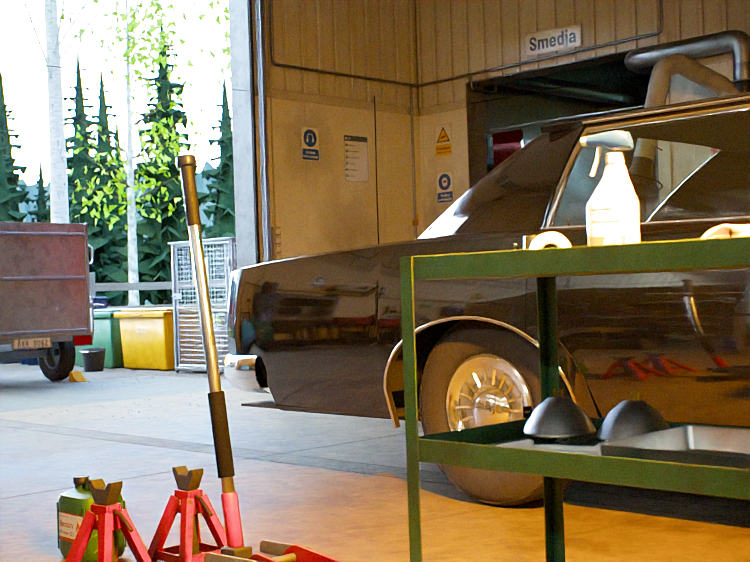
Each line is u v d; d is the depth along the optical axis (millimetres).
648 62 9014
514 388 4012
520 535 3608
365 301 4375
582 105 12997
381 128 10685
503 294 3893
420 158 11054
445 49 10828
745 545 3374
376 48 10693
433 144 10936
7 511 4312
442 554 3385
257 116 9636
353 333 4416
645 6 9288
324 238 10139
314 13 10151
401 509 4100
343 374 4488
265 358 4833
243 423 7014
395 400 4848
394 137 10806
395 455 5445
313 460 5369
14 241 10073
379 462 5239
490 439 2317
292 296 4699
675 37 9100
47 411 8186
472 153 10658
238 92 9696
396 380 4387
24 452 5991
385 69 10770
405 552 3426
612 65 13452
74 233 10473
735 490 1680
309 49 10097
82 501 3404
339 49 10355
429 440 2111
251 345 4896
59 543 3500
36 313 10203
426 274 2109
